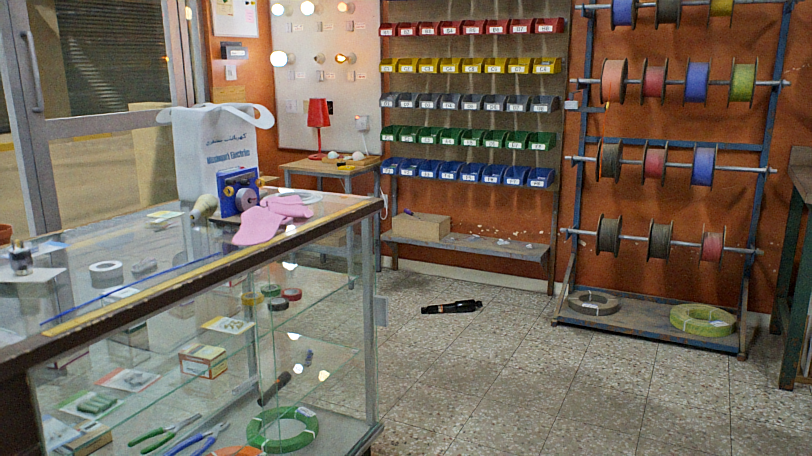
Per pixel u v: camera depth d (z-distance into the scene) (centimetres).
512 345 294.2
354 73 373.6
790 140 286.4
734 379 262.3
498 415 236.9
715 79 293.8
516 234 358.1
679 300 323.9
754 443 219.0
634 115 313.8
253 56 388.9
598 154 296.6
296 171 362.1
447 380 262.7
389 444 219.5
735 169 277.6
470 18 334.4
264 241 142.4
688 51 296.0
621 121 317.3
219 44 361.3
